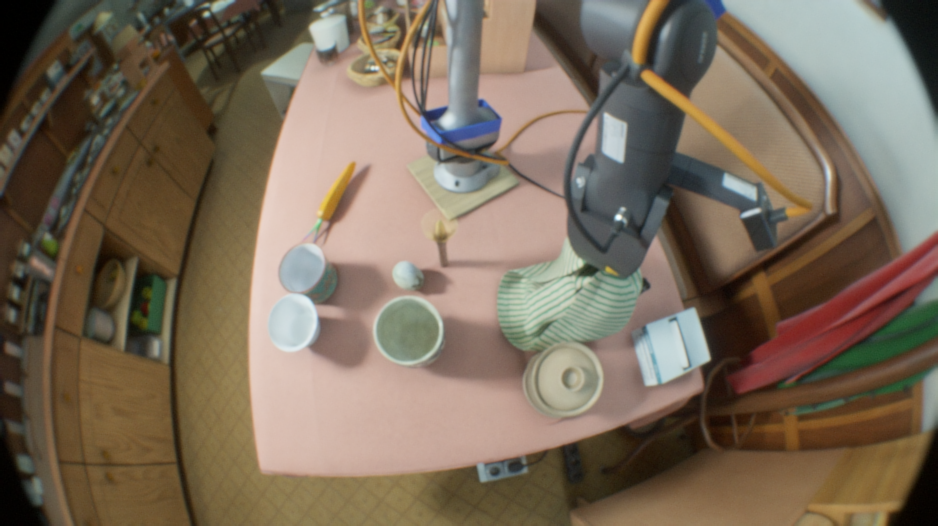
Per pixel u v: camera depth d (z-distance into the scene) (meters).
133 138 0.758
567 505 0.953
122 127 0.651
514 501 0.966
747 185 0.176
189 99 1.316
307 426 0.404
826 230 0.418
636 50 0.116
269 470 0.368
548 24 1.464
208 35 1.581
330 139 0.627
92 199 0.548
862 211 0.279
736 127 0.559
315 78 0.740
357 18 0.912
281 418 0.405
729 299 0.847
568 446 1.031
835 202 0.370
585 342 0.433
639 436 0.996
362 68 0.729
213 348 1.136
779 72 0.419
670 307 0.494
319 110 0.673
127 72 0.635
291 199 0.562
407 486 0.981
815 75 0.299
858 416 0.246
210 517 0.791
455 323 0.478
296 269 0.473
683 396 0.432
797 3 0.217
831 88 0.264
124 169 0.733
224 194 1.480
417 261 0.516
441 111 0.462
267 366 0.436
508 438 0.412
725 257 0.698
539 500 0.966
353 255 0.517
